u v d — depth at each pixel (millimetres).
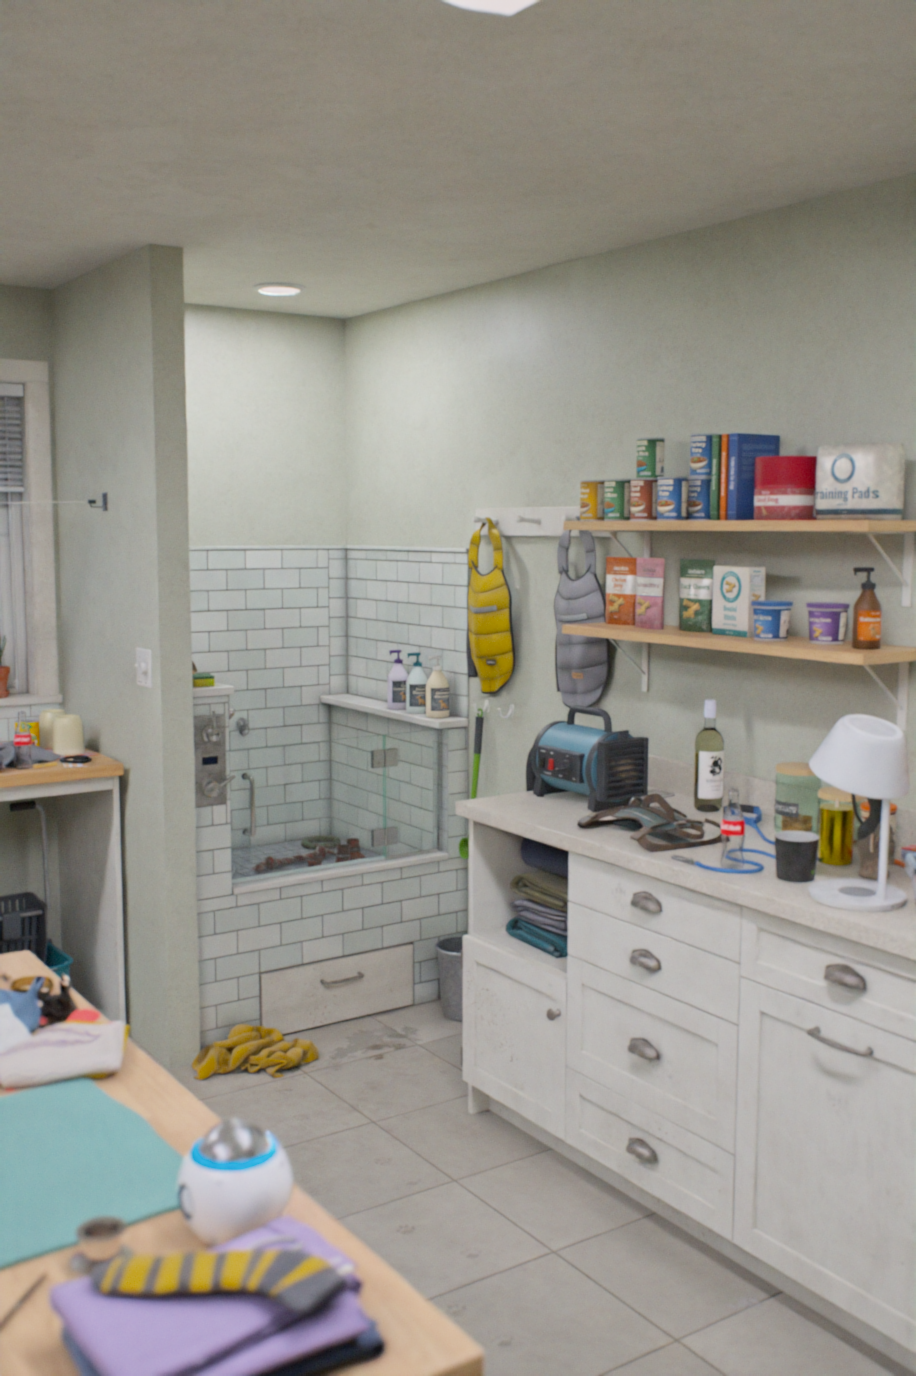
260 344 4983
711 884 2857
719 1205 2934
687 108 2562
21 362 4486
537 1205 3269
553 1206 3264
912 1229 2518
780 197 3253
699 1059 2969
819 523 2996
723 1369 2634
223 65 2327
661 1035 3068
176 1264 1229
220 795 4136
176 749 3991
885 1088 2549
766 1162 2820
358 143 2800
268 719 5138
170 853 4012
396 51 2257
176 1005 4072
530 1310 2832
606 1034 3233
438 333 4646
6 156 2903
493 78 2392
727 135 2738
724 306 3529
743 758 3577
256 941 4261
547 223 3537
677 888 2981
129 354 3978
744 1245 2878
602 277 3921
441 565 4705
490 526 4366
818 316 3274
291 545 5121
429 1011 4575
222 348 4901
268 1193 1382
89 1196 1492
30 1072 1786
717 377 3566
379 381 4990
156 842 4051
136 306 3908
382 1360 1206
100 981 4445
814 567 3335
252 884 4233
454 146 2821
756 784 3517
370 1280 1334
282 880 4285
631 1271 2980
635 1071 3152
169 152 2870
